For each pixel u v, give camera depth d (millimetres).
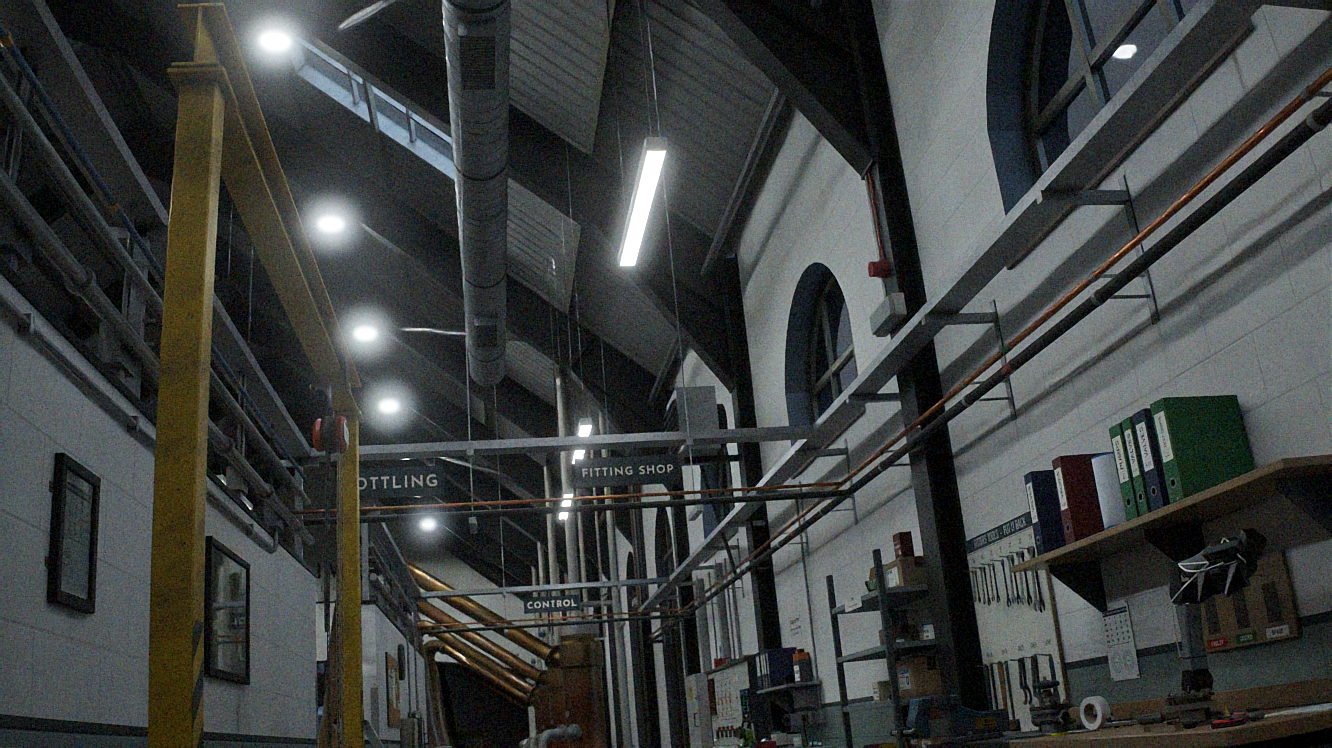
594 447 6752
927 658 5620
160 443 2053
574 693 15658
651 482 6708
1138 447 3463
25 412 2391
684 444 6800
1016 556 4856
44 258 2815
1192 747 2578
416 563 36617
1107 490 3655
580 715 15545
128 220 3250
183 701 1913
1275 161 2847
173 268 2166
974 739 4023
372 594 8111
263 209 2905
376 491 6468
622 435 6705
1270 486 3007
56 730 2438
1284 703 3099
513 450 6659
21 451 2358
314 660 6165
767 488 6707
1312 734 2965
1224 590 2889
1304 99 2712
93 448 2827
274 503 5290
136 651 3076
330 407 4152
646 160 4903
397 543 36741
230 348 4679
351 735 4247
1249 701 3265
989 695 5138
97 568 2804
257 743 4563
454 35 6516
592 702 15630
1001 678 4998
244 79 2592
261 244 3098
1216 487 3031
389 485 6489
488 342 11056
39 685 2365
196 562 2012
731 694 10098
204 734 3739
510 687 31665
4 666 2190
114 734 2831
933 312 5010
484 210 8577
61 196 2939
